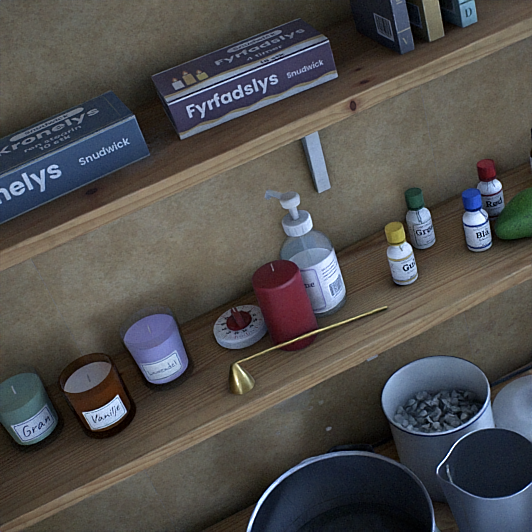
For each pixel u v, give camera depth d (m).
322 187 1.093
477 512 1.013
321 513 1.114
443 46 0.867
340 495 1.103
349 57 0.912
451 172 1.169
